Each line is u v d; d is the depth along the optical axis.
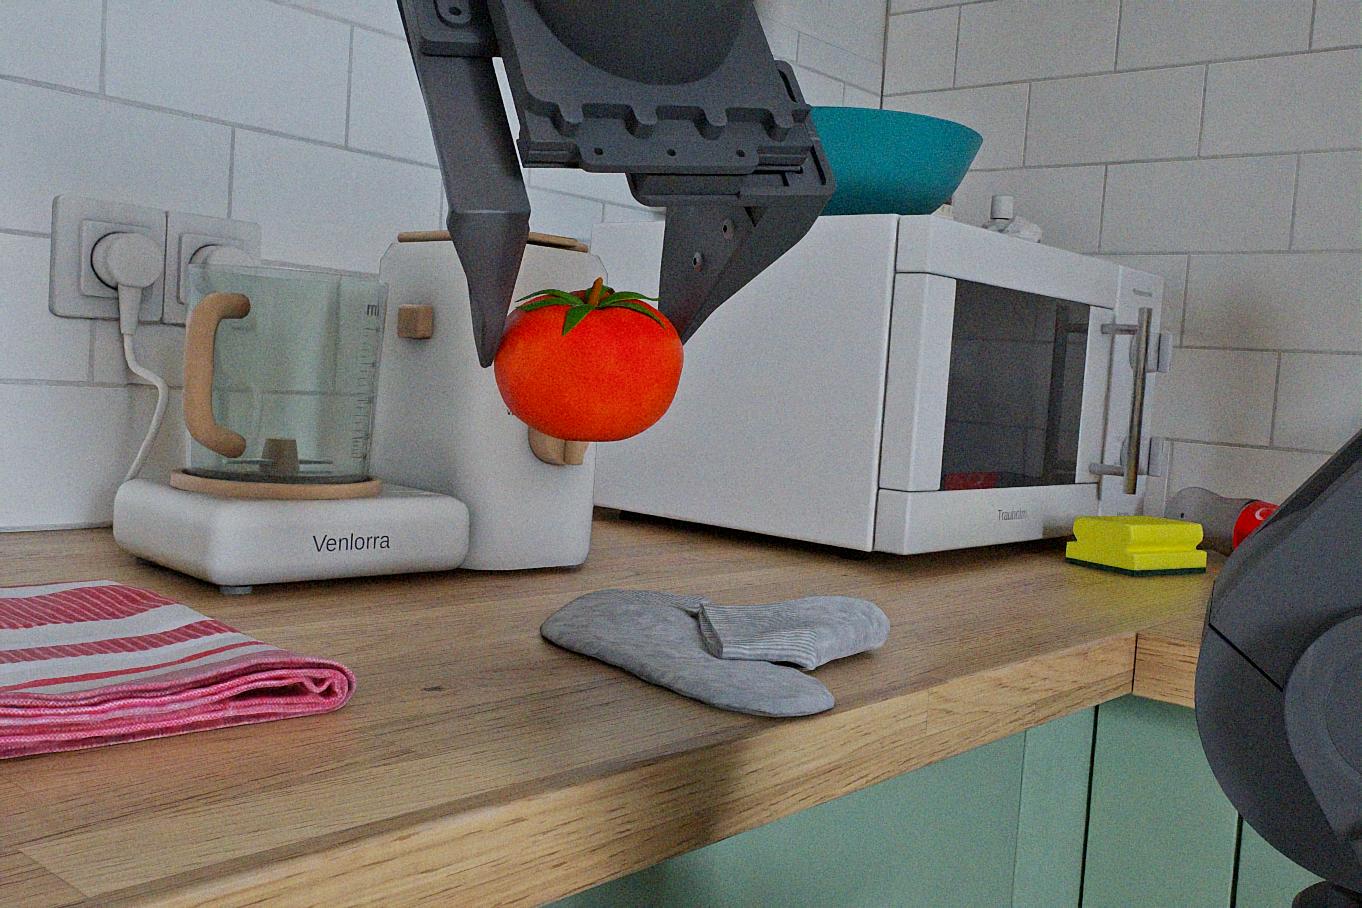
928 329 0.966
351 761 0.445
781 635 0.620
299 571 0.738
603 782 0.448
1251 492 1.348
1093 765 0.869
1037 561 1.103
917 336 0.964
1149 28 1.419
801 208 0.366
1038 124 1.503
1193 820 0.818
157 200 0.945
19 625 0.564
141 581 0.743
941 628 0.765
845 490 1.005
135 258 0.893
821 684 0.572
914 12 1.611
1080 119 1.470
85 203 0.897
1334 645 0.207
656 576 0.884
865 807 0.654
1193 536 1.097
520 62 0.327
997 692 0.667
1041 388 1.134
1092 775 0.870
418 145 1.113
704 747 0.491
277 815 0.390
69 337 0.906
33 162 0.878
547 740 0.485
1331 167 1.300
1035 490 1.125
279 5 1.004
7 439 0.881
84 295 0.900
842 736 0.559
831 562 1.011
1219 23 1.371
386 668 0.578
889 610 0.814
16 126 0.868
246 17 0.984
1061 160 1.484
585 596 0.717
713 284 0.391
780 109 0.349
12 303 0.876
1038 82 1.503
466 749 0.467
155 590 0.719
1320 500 0.220
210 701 0.465
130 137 0.926
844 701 0.575
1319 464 1.306
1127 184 1.434
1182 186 1.395
